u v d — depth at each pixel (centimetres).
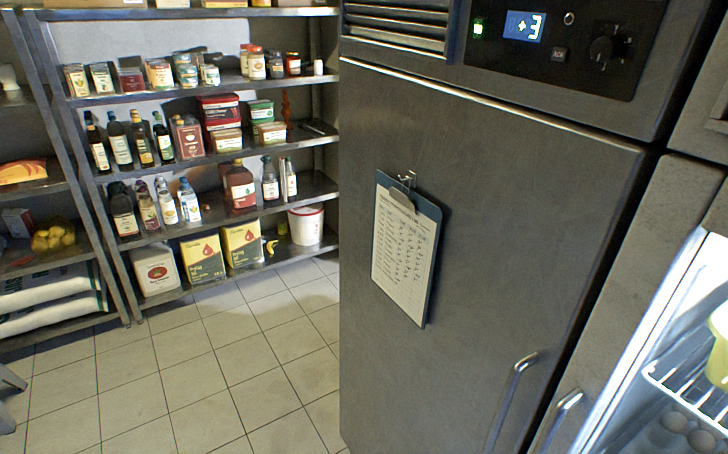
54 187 190.1
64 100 176.7
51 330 222.6
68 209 239.3
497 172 63.6
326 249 301.3
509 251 65.7
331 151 302.3
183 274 268.7
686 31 39.0
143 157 207.9
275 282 287.6
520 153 59.0
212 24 234.3
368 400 137.3
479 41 60.1
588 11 45.9
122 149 203.4
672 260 45.0
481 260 72.0
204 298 271.0
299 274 296.2
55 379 212.7
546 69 52.1
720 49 37.2
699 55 40.8
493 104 61.1
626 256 49.3
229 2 198.1
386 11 75.8
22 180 186.7
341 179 111.5
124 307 237.4
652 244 46.4
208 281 263.2
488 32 58.3
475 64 61.9
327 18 257.6
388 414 125.6
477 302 75.8
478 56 61.0
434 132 73.9
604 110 47.5
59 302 223.7
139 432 188.9
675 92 41.8
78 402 201.5
